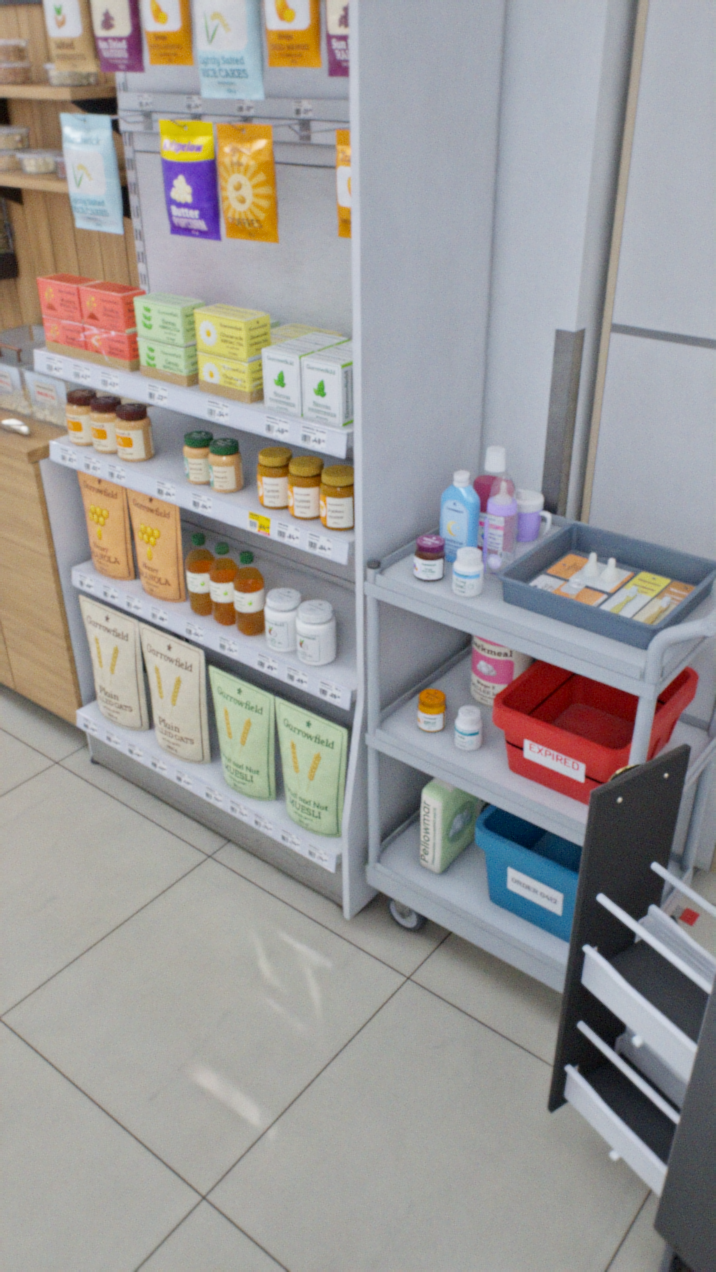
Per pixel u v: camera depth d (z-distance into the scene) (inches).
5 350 103.46
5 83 92.72
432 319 70.58
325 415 71.03
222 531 103.37
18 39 91.07
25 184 91.02
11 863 97.13
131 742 101.04
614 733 78.33
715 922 89.85
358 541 72.62
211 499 81.42
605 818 56.95
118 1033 80.55
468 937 81.37
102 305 81.25
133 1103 75.28
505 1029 80.50
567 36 65.58
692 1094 55.97
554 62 66.76
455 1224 67.44
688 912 84.89
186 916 91.10
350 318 81.95
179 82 83.06
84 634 105.10
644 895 63.70
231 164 72.56
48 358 87.42
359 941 88.40
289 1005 82.69
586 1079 70.23
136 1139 72.83
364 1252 65.96
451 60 63.43
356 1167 70.88
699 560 69.87
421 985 84.28
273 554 99.95
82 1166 71.14
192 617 90.71
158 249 92.51
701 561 69.80
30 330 114.27
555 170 69.68
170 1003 82.98
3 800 105.10
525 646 65.30
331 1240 66.63
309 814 88.31
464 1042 79.51
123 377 82.09
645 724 62.00
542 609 67.25
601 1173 70.33
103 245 100.79
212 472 81.17
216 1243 66.54
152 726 103.33
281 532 77.58
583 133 67.47
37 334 112.56
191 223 77.69
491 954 87.02
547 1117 73.98
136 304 78.68
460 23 62.99
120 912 91.59
